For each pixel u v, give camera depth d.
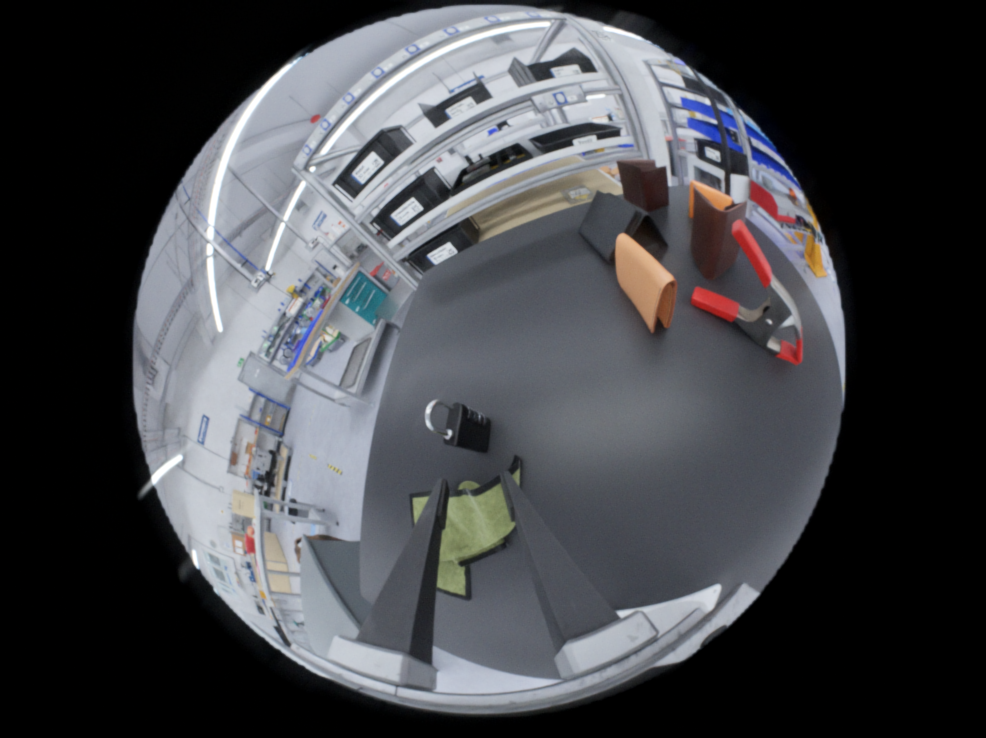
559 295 0.307
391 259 0.760
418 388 0.366
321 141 0.266
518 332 0.312
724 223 0.103
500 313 0.353
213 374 2.458
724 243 0.124
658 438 0.155
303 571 0.348
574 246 0.347
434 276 0.582
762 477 0.059
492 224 0.847
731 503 0.075
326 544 0.510
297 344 1.653
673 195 0.276
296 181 2.532
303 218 4.213
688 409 0.148
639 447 0.162
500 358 0.305
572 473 0.184
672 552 0.088
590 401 0.212
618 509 0.142
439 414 0.311
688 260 0.208
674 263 0.221
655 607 0.055
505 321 0.337
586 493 0.167
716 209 0.100
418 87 1.693
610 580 0.104
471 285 0.446
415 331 0.471
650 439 0.159
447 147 0.398
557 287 0.317
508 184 1.006
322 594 0.259
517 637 0.092
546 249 0.383
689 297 0.190
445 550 0.175
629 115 0.222
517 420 0.246
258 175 1.329
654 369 0.187
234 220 1.621
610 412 0.195
